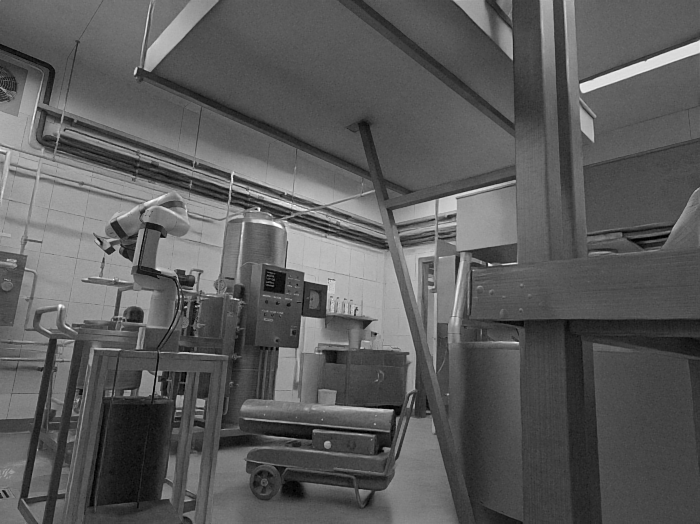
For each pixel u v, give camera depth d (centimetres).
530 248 76.4
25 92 406.5
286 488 266.2
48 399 314.4
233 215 499.0
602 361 179.0
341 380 572.2
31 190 401.5
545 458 41.0
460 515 84.7
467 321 313.1
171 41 101.0
